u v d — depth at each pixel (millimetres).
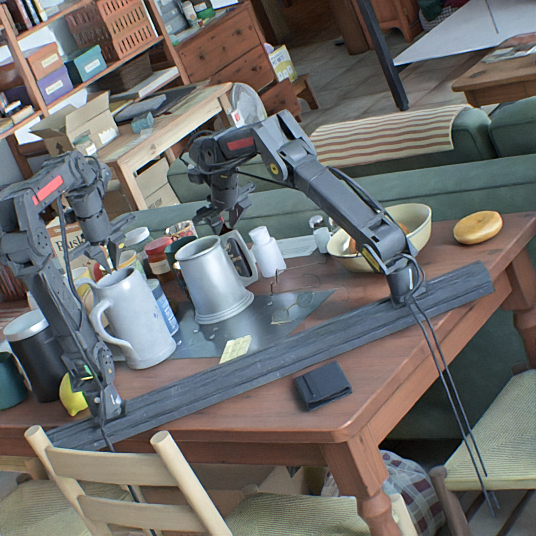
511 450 2613
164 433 2225
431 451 3676
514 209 2967
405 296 2540
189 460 2696
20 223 2455
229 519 2799
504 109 3162
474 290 2560
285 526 2685
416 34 8163
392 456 3296
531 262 3011
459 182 3059
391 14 8120
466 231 2798
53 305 2518
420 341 2493
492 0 7207
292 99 7156
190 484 2246
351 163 3393
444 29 7001
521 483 2536
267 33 9274
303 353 2569
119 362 2975
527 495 2890
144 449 2766
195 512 2278
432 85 7030
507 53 5308
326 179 2632
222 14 7016
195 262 2935
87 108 5721
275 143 2663
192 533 3506
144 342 2859
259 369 2573
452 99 6659
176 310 3124
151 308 2859
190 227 3358
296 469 3416
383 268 2534
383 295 2752
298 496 2786
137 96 6397
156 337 2868
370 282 2841
